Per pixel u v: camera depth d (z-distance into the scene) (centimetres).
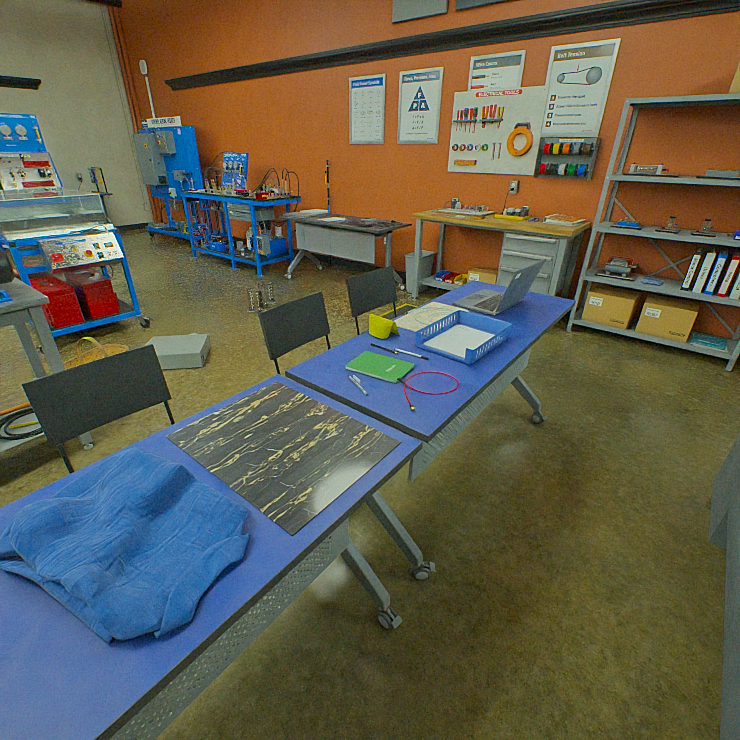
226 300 442.9
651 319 331.7
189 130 609.4
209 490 87.8
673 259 337.8
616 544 170.8
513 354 159.8
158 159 673.6
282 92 530.2
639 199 337.6
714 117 292.7
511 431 239.6
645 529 177.6
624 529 177.6
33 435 201.2
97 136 734.2
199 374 297.5
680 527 178.6
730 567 124.0
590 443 230.1
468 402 131.3
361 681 126.1
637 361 320.7
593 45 319.2
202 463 102.8
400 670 128.8
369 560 163.6
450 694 123.1
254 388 135.8
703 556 165.7
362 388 136.3
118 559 74.2
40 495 93.2
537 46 343.2
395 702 121.3
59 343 343.1
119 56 709.4
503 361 154.4
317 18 460.9
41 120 668.6
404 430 119.0
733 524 136.4
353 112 475.0
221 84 594.9
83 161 729.6
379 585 137.7
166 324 381.6
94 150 737.2
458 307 207.1
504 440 232.1
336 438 112.2
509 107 371.7
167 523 84.0
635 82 312.7
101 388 144.2
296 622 141.8
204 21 570.9
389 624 137.1
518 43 350.8
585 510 187.0
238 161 556.8
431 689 124.3
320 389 137.6
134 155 787.5
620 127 296.1
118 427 240.3
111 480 87.1
